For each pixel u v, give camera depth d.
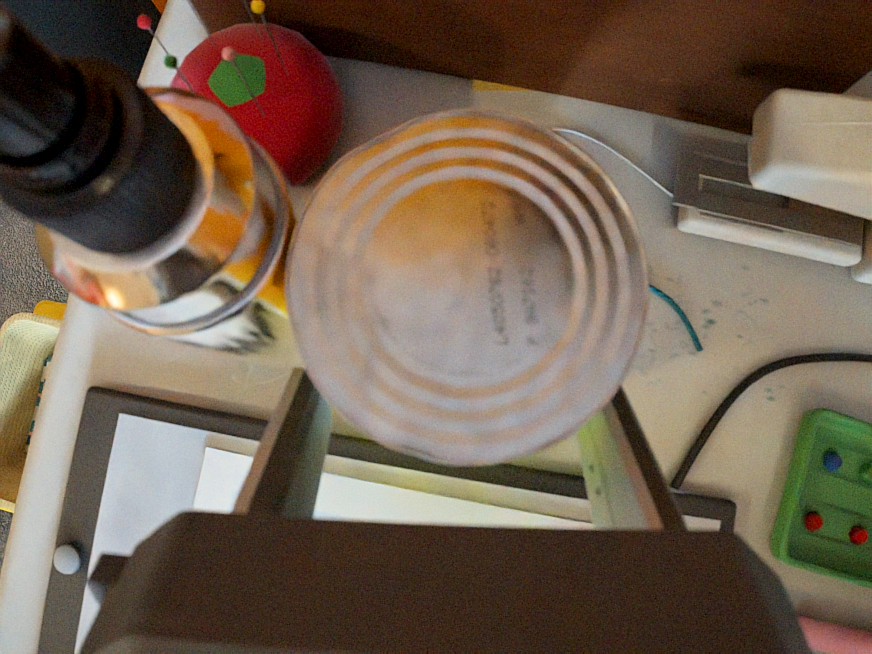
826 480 0.212
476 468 0.211
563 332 0.121
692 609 0.080
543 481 0.210
